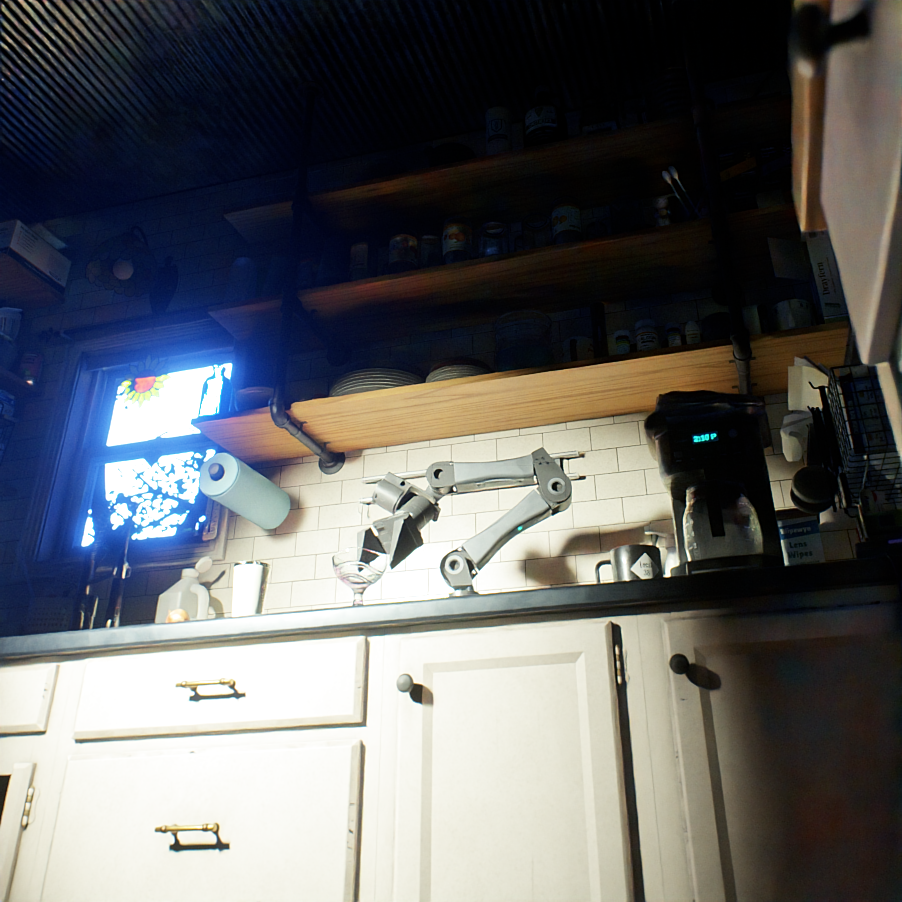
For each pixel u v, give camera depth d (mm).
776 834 1277
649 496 2193
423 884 1364
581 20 2544
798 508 1923
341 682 1542
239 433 2356
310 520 2415
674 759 1367
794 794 1294
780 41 2618
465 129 2921
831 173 526
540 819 1367
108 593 2477
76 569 2489
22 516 2683
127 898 1469
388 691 1533
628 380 2138
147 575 2471
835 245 553
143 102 2779
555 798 1376
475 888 1347
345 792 1455
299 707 1541
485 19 2536
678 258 2289
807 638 1378
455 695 1489
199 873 1456
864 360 517
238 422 2295
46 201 3198
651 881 1300
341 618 1586
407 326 2556
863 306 491
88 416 2873
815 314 2128
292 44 2595
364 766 1485
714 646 1410
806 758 1311
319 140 2947
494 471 1908
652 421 1738
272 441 2407
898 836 1238
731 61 2698
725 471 1631
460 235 2375
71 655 1731
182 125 2876
